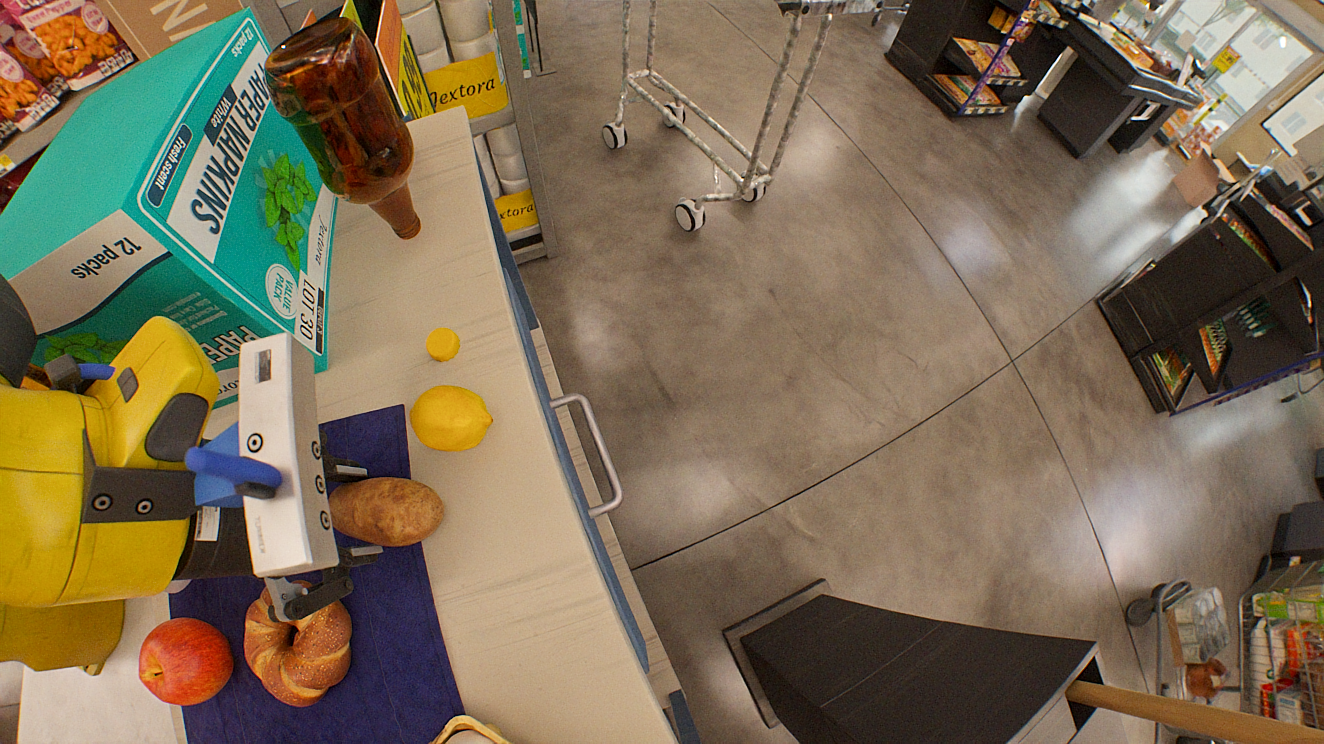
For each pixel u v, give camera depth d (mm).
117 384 99
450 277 406
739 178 1301
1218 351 1132
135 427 92
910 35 2110
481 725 212
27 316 87
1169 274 1199
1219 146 3279
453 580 290
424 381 358
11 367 77
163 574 96
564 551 309
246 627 214
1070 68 1968
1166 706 162
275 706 208
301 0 484
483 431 319
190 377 111
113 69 376
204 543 120
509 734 240
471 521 312
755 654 817
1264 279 785
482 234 431
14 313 79
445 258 415
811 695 530
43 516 54
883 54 2358
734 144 1383
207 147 205
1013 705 277
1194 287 1091
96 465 72
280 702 211
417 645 259
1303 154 705
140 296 174
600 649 278
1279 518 1101
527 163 1053
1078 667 263
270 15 468
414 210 441
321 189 398
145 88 184
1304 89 1922
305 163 364
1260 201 846
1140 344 1414
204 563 121
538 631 280
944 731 304
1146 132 2213
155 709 216
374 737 217
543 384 450
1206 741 582
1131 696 197
